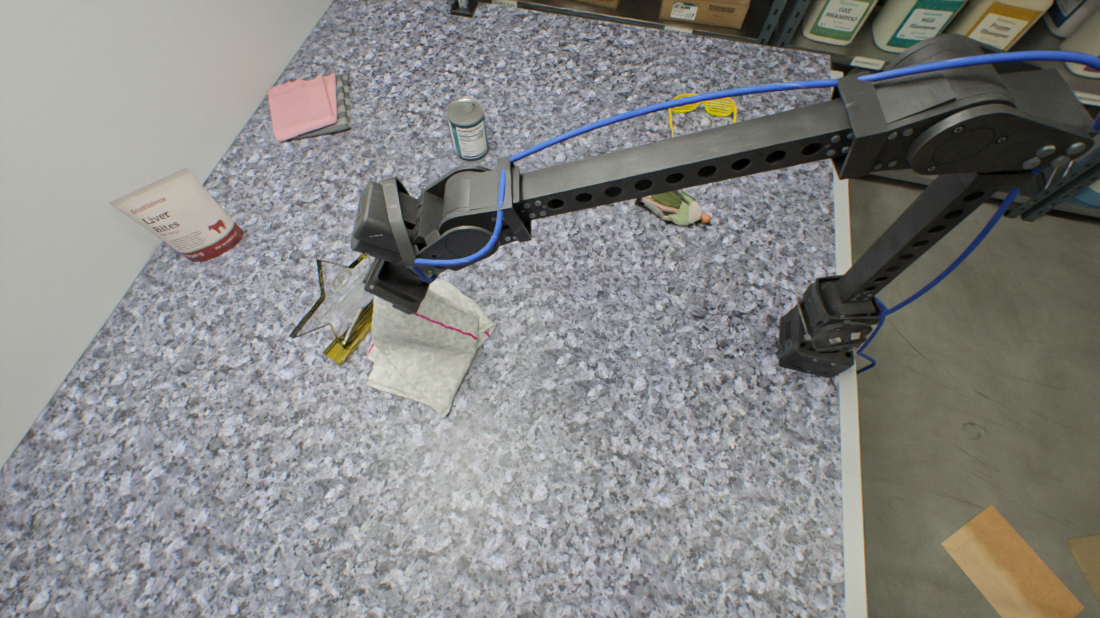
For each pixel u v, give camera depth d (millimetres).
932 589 1369
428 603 667
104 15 753
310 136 1051
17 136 679
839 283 648
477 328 828
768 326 849
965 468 1514
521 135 1056
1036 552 1409
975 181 416
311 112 1063
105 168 804
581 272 901
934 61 340
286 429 775
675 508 719
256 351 835
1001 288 1796
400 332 731
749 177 998
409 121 1077
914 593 1365
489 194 430
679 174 426
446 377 792
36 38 676
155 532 710
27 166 698
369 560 691
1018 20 1397
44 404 792
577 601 667
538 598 669
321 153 1037
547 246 927
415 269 473
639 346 834
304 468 748
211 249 902
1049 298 1776
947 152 349
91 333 842
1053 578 1377
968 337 1710
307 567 688
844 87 359
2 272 697
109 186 817
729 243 927
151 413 788
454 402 793
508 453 756
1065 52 296
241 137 1059
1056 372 1650
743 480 736
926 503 1470
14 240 702
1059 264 1840
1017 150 348
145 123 854
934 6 1407
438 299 765
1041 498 1473
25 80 674
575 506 721
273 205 976
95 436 773
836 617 657
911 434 1561
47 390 792
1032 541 1421
